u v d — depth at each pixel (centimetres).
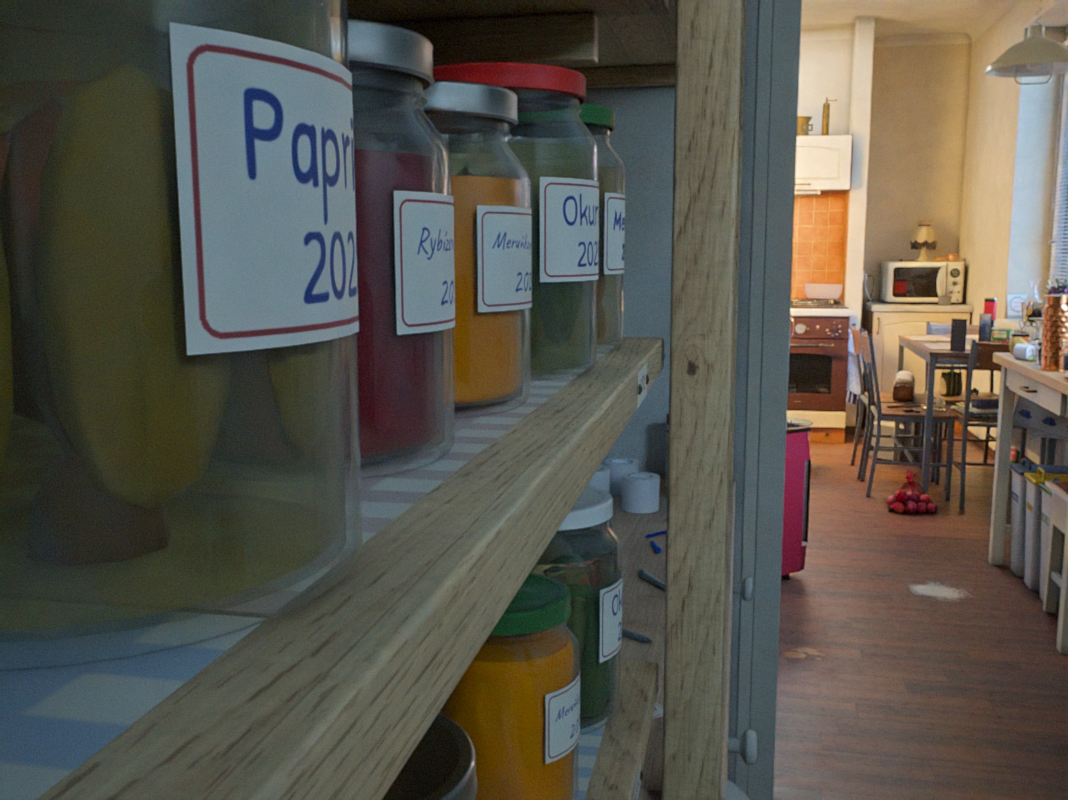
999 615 345.1
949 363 482.1
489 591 21.1
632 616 107.7
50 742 12.3
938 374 674.4
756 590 172.1
